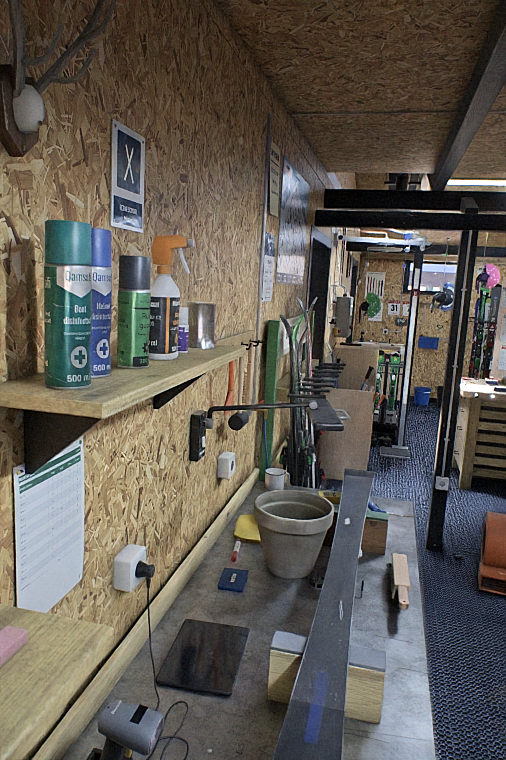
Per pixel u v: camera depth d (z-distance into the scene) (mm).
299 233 3289
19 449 912
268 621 1518
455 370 3775
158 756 1073
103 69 1054
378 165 3881
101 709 1181
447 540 4180
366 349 5780
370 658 1189
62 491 1040
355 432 5248
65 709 1135
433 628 3087
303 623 1518
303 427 2861
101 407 750
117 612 1333
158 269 1151
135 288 1008
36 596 991
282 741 941
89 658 556
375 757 1097
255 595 1641
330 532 1962
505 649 2929
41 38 871
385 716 1204
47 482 990
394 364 7034
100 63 1042
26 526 943
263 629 1482
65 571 1078
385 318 9253
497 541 3509
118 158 1131
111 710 948
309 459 2697
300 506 1883
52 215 941
